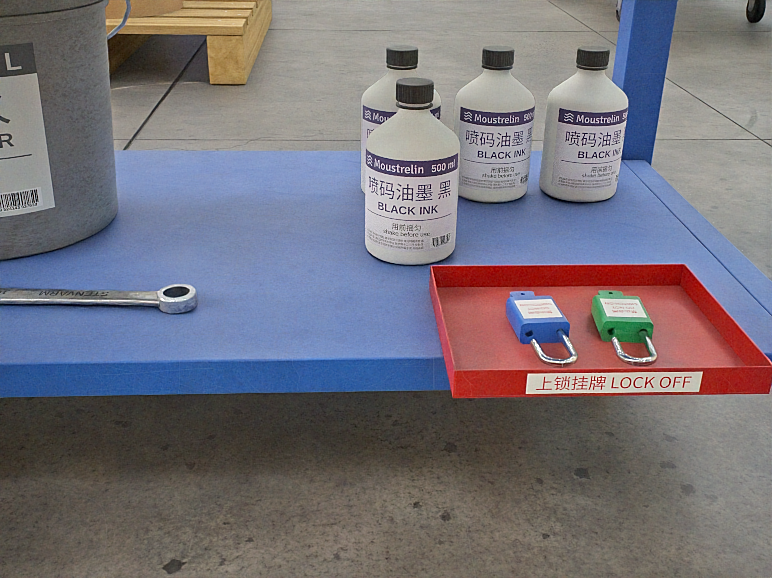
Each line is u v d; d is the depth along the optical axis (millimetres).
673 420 887
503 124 893
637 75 1037
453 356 639
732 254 820
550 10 3392
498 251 819
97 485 781
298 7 3365
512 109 889
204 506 758
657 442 853
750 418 893
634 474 807
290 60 2468
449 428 868
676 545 724
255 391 646
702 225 886
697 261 805
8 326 673
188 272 766
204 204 918
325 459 820
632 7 1010
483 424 875
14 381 631
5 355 634
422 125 748
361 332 673
